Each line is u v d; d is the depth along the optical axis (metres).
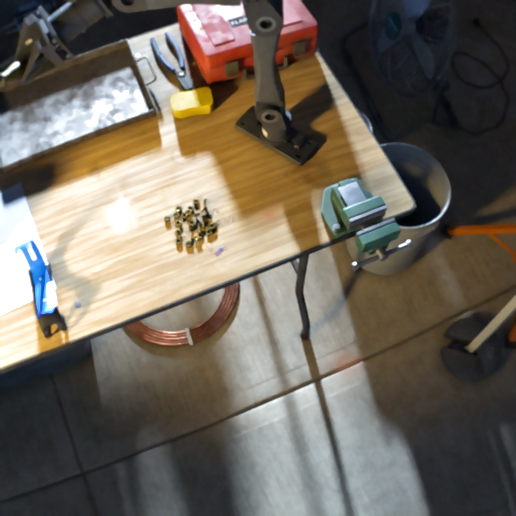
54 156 1.373
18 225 1.287
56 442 1.783
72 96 1.453
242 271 1.242
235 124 1.399
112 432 1.804
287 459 1.774
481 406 1.842
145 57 1.476
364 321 1.978
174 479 1.742
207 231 1.280
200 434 1.807
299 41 1.447
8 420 1.808
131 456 1.777
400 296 2.018
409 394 1.865
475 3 2.719
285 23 1.426
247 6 1.003
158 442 1.795
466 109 2.395
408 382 1.883
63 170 1.354
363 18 2.634
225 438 1.803
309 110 1.433
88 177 1.345
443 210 1.755
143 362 1.910
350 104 1.444
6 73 1.026
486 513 1.682
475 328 1.916
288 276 2.050
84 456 1.766
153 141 1.390
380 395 1.864
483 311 1.992
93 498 1.710
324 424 1.824
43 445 1.776
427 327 1.969
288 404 1.853
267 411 1.842
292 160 1.358
